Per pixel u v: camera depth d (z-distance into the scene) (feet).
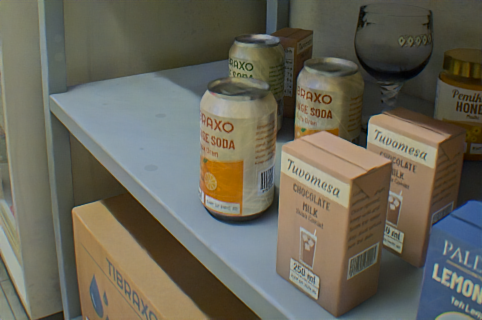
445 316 0.826
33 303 2.727
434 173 1.188
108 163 1.877
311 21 3.096
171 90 2.560
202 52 3.155
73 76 2.707
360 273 1.090
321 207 1.083
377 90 2.597
